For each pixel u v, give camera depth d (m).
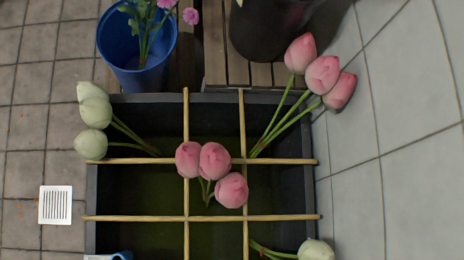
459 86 0.312
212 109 0.825
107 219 0.722
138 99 0.790
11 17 1.447
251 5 0.569
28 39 1.424
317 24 0.739
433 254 0.364
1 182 1.319
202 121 0.898
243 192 0.585
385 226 0.488
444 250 0.343
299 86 0.763
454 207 0.328
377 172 0.516
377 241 0.510
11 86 1.387
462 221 0.313
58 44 1.416
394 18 0.435
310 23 0.782
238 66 0.770
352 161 0.607
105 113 0.678
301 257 0.577
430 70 0.365
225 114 0.852
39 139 1.346
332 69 0.556
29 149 1.340
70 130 1.350
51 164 1.329
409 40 0.405
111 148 0.892
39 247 1.275
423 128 0.390
